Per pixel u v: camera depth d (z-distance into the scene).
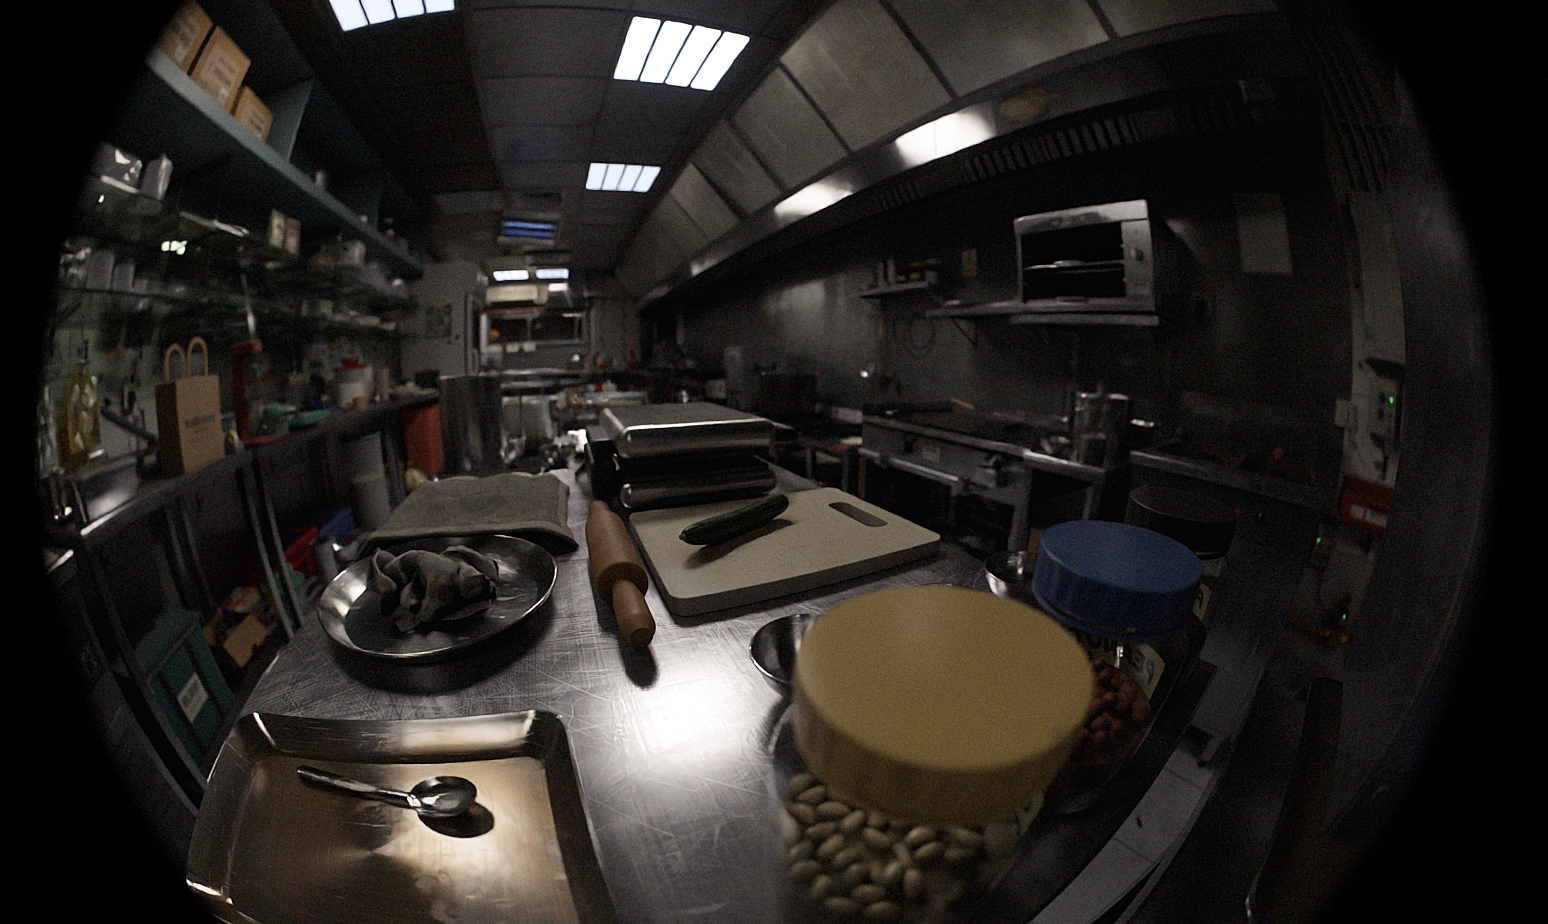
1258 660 0.580
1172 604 0.120
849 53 1.460
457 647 0.243
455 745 0.174
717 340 5.915
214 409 0.634
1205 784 0.589
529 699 0.236
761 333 4.686
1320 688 0.099
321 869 0.059
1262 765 0.099
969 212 2.163
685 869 0.136
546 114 2.071
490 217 3.759
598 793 0.174
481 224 3.913
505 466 0.870
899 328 2.820
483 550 0.429
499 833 0.132
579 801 0.150
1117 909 0.162
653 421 0.621
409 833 0.110
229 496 1.075
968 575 0.418
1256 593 0.628
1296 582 0.520
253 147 0.644
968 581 0.406
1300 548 0.522
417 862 0.096
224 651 0.564
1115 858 0.521
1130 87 0.751
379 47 0.944
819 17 1.365
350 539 1.719
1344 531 0.606
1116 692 0.170
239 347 0.824
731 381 4.034
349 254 1.916
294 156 1.257
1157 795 0.646
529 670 0.265
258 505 1.332
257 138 0.645
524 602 0.349
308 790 0.098
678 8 1.313
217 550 0.917
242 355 0.840
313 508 1.959
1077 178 1.533
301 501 1.813
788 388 3.242
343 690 0.188
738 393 3.947
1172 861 0.083
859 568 0.425
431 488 0.572
